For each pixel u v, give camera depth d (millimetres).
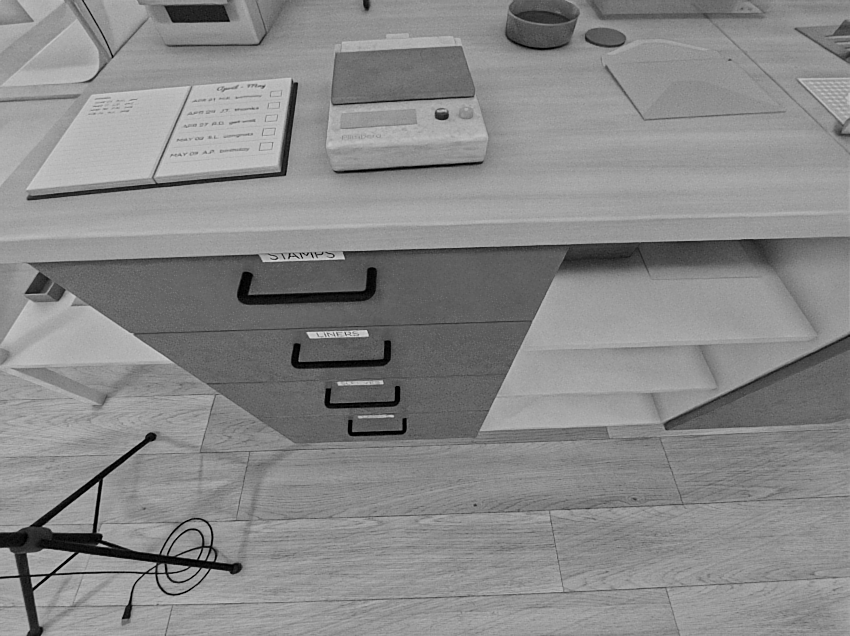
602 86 373
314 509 972
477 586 880
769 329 583
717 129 331
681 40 427
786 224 284
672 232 288
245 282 333
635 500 972
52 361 859
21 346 882
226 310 396
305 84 382
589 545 920
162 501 985
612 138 325
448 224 274
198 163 301
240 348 476
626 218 275
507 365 552
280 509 973
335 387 611
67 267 326
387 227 275
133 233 273
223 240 281
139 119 338
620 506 965
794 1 488
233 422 1098
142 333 438
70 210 286
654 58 402
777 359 646
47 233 273
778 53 409
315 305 393
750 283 631
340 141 278
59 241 276
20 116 636
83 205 289
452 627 840
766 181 293
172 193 294
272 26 460
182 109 348
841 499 963
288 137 329
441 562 906
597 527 941
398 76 315
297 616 854
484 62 402
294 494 992
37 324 915
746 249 672
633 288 629
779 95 362
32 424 1100
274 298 324
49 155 312
